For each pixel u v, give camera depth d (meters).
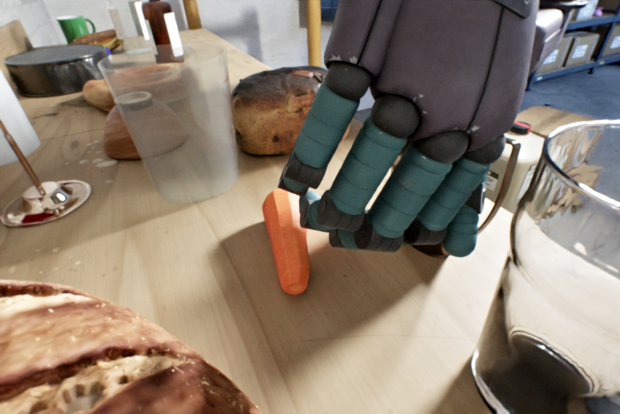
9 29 1.025
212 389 0.150
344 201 0.126
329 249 0.304
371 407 0.195
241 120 0.421
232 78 0.777
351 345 0.227
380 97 0.108
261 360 0.221
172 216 0.353
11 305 0.175
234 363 0.220
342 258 0.294
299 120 0.428
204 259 0.299
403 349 0.223
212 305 0.258
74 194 0.388
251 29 2.221
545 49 0.488
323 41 2.492
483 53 0.102
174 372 0.151
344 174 0.123
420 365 0.214
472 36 0.100
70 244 0.322
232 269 0.288
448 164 0.117
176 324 0.245
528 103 2.956
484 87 0.105
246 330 0.239
